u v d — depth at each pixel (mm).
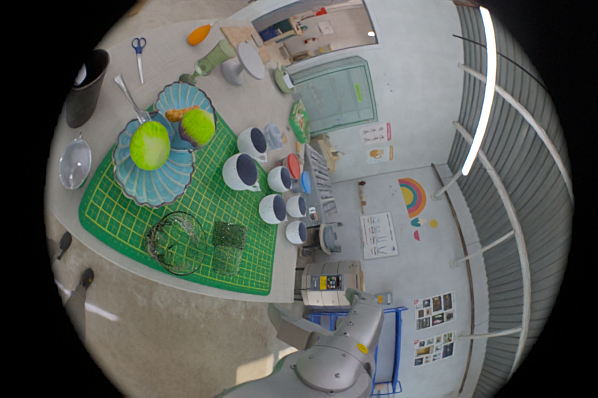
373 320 112
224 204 407
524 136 544
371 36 3447
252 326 1362
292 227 682
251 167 459
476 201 2216
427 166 3494
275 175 592
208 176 363
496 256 1463
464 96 1650
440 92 1838
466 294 1787
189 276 263
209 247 335
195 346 708
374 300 170
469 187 2422
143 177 186
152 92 184
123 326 281
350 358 64
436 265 2393
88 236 72
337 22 3153
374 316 118
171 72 217
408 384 1293
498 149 1249
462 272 2048
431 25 827
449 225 2621
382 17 1031
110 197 124
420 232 2856
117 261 122
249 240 481
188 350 635
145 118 158
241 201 476
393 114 2500
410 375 1414
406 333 1984
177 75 238
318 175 1864
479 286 1695
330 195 2288
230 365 890
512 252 1035
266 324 1573
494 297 1264
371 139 3068
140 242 176
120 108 117
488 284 1578
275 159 735
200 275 290
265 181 624
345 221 3661
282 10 1129
